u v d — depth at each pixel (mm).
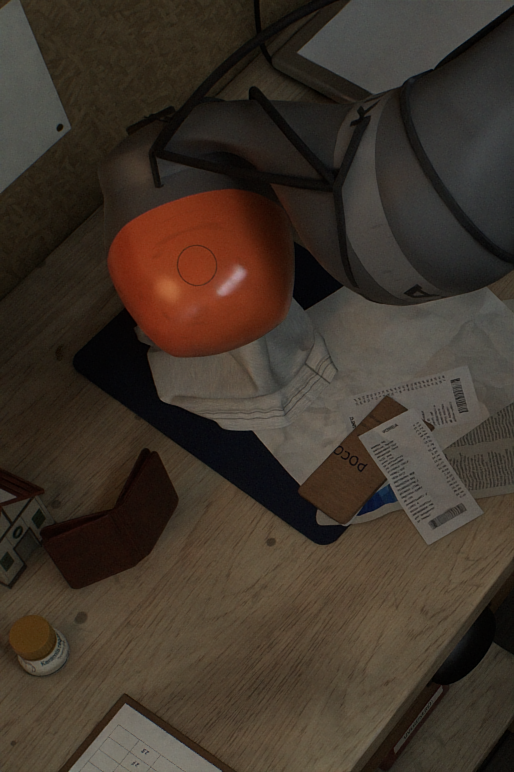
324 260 924
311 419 1406
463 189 865
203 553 1343
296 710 1268
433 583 1324
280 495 1368
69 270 1503
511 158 862
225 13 1562
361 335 1452
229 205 989
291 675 1284
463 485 1371
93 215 1538
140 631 1306
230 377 1403
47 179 1457
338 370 1424
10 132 1376
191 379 1406
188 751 1248
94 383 1433
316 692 1275
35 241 1489
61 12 1356
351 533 1350
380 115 889
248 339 1012
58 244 1522
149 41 1481
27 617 1259
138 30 1459
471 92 856
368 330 1455
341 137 901
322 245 914
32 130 1400
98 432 1408
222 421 1399
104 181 1008
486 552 1339
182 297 975
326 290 1481
